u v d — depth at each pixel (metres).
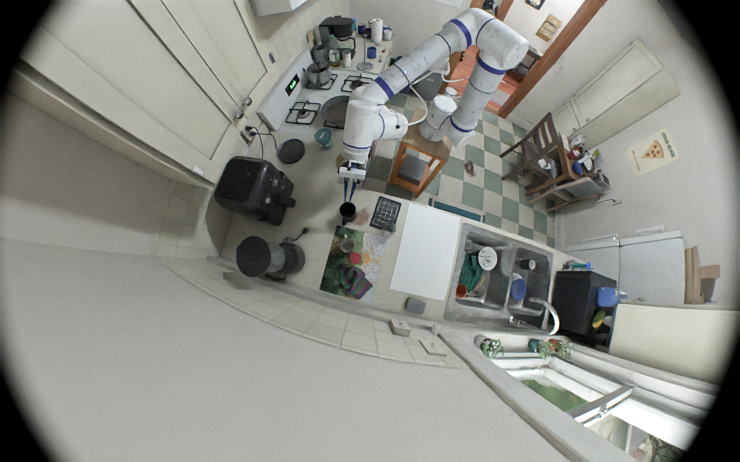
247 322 0.403
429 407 0.247
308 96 1.127
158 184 0.464
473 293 1.062
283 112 1.057
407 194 1.935
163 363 0.147
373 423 0.197
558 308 0.771
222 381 0.185
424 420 0.211
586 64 0.737
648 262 0.372
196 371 0.174
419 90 2.047
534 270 1.013
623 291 0.460
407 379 0.342
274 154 1.030
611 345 0.363
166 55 0.176
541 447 0.104
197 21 0.183
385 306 0.881
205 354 0.220
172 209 0.557
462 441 0.159
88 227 0.213
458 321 0.856
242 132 0.824
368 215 0.957
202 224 0.754
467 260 1.096
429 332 0.727
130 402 0.064
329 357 0.375
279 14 0.613
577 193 1.286
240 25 0.301
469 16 0.332
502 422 0.187
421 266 0.909
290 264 0.778
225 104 0.415
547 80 1.240
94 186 0.215
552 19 0.947
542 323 0.827
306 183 0.992
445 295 0.882
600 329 0.533
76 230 0.172
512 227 1.864
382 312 0.863
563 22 0.883
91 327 0.090
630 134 0.659
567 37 0.643
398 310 0.876
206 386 0.160
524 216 1.887
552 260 0.895
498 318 0.850
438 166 1.246
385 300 0.886
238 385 0.193
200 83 0.299
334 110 1.042
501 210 1.900
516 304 1.038
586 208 1.367
